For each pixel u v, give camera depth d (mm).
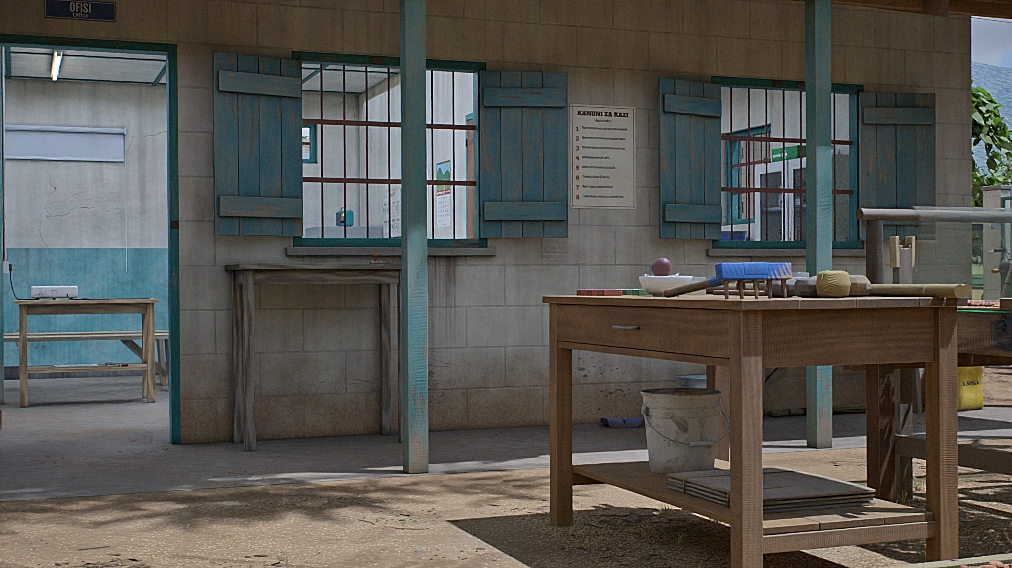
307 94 11989
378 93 11496
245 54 6675
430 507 4693
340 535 4183
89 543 4079
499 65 7184
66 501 4871
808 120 6273
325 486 5191
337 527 4320
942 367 3419
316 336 6823
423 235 5500
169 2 6535
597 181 7406
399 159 10887
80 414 8090
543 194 7161
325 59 6832
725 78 7712
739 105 10768
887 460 4426
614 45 7440
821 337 3304
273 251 6737
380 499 4872
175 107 6548
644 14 7508
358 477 5405
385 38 6946
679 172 7461
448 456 6038
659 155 7385
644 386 7528
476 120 7171
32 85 11121
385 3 6944
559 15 7314
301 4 6779
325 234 11217
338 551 3935
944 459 3423
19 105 11084
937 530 3430
